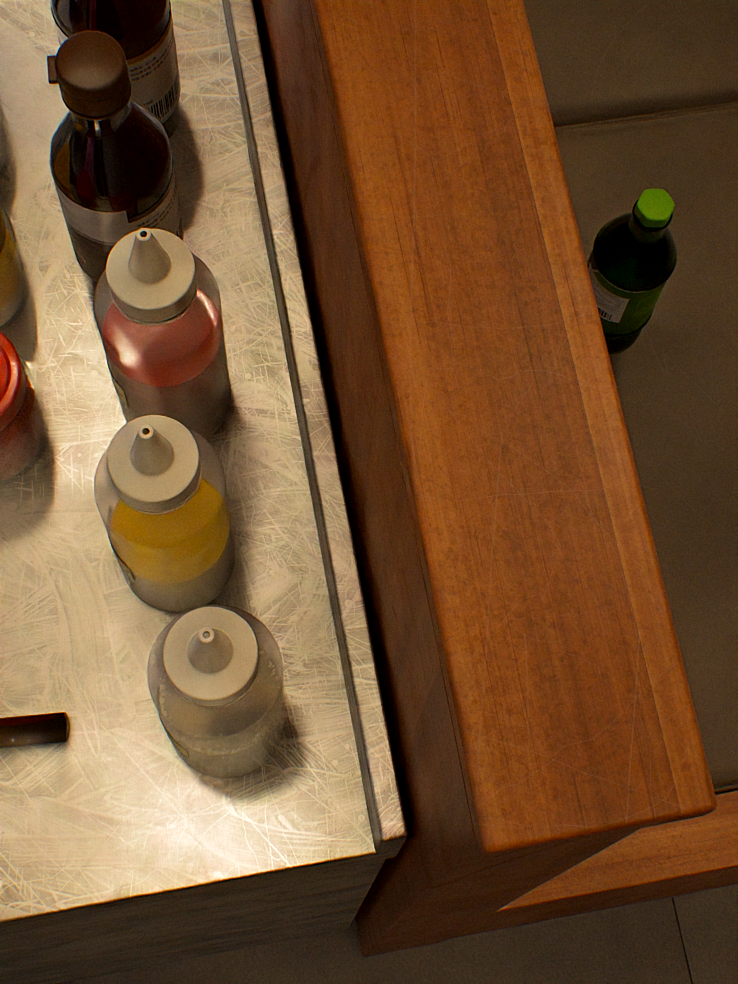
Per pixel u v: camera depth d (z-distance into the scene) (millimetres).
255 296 958
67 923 925
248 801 871
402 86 674
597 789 591
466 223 656
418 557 635
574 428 632
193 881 857
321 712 887
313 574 910
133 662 891
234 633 721
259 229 971
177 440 747
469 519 619
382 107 670
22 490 917
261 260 965
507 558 615
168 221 888
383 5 685
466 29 683
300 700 888
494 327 643
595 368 640
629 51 1490
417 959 1680
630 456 630
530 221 658
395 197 658
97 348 944
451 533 617
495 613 609
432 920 1159
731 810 1290
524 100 674
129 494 740
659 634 609
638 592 613
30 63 998
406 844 907
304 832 867
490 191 661
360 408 768
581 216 1439
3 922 848
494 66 678
